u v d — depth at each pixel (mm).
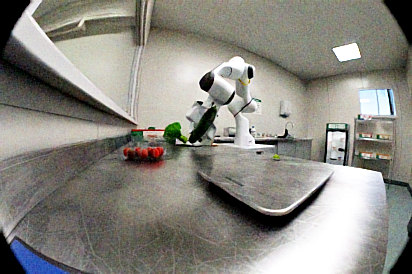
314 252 54
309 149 2534
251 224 104
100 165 261
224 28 1746
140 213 113
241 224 105
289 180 161
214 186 197
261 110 2567
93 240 60
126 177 209
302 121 3313
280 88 2819
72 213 79
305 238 72
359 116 1731
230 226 103
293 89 3070
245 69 822
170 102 1858
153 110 1770
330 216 87
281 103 2776
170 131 812
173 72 1834
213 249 76
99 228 76
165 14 1365
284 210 93
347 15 569
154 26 1602
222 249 76
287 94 2947
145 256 63
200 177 237
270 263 57
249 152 546
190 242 83
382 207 51
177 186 192
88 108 252
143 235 83
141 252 65
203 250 75
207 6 1260
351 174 183
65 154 142
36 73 53
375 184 105
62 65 86
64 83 109
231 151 573
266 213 97
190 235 91
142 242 75
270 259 61
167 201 145
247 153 520
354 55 1260
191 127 607
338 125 2209
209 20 1563
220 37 2008
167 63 1783
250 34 1831
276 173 196
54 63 69
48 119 105
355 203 89
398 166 777
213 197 161
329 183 167
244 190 140
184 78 1910
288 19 1248
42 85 77
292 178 167
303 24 1234
